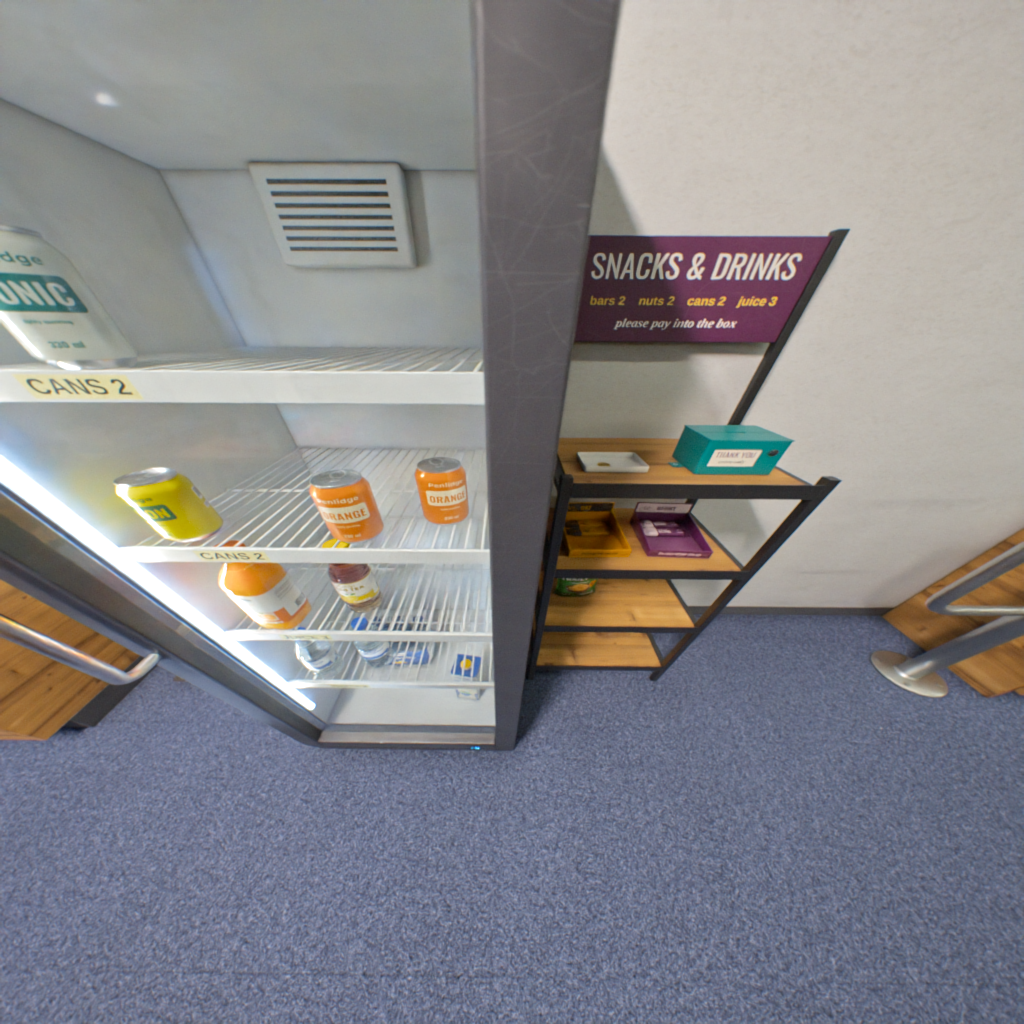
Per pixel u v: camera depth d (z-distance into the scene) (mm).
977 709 1095
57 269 254
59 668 952
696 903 724
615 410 790
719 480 596
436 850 795
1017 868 773
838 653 1280
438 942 676
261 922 698
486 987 631
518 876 758
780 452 580
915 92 457
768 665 1234
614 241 547
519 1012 608
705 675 1197
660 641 1326
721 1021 601
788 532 626
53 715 940
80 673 999
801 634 1359
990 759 968
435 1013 607
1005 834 824
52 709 938
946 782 918
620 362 713
